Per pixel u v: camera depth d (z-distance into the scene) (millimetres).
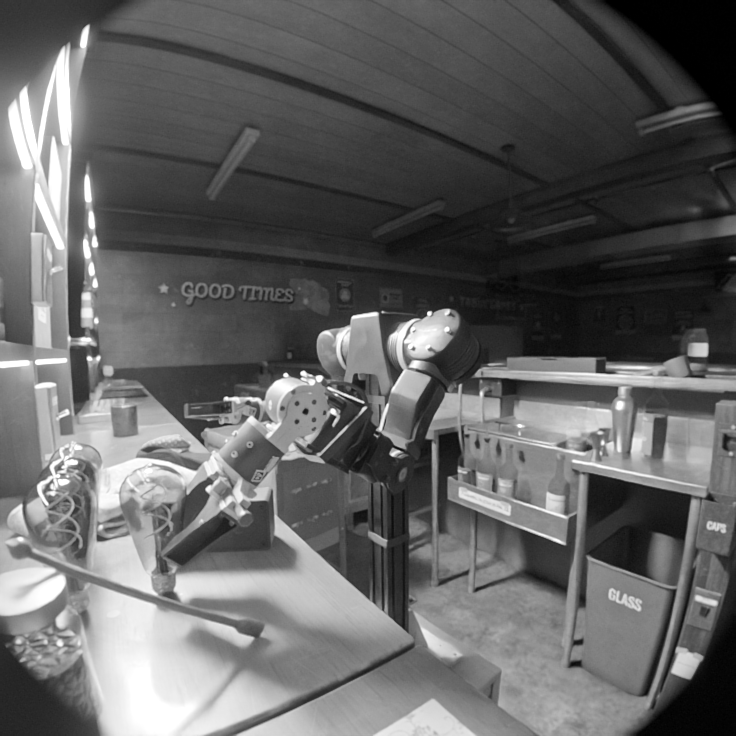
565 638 1283
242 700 253
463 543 2297
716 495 884
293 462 1518
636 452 1277
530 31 1669
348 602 374
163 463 719
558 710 1095
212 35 1676
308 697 262
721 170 2828
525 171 3314
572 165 3145
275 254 4774
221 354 4467
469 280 6797
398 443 579
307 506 1588
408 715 241
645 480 1044
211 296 4368
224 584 404
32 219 618
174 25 1564
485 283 7046
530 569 1933
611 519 1583
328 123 2569
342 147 2913
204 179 3352
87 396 2028
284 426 394
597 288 8668
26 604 193
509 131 2658
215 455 413
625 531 1429
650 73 1827
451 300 6563
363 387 822
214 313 4399
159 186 3415
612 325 8443
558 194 3488
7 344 468
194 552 366
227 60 1849
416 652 303
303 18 1620
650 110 2211
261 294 4699
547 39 1712
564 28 1611
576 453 1325
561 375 1565
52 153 859
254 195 3793
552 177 3412
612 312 8422
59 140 1077
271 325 4792
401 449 623
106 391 2586
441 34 1739
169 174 3191
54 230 958
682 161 2581
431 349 598
